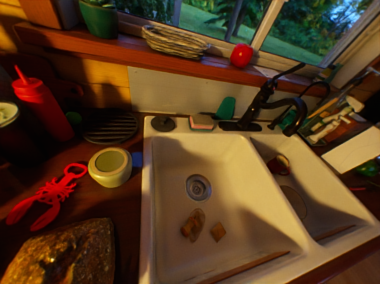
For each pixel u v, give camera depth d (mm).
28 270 178
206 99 587
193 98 568
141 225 298
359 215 510
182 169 638
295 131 340
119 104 520
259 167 524
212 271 380
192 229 486
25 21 308
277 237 443
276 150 810
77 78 420
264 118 785
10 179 300
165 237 450
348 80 698
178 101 564
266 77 515
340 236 417
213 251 458
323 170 617
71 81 407
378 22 590
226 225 524
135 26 418
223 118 666
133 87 477
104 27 335
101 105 507
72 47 323
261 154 804
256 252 457
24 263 184
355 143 622
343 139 821
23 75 266
